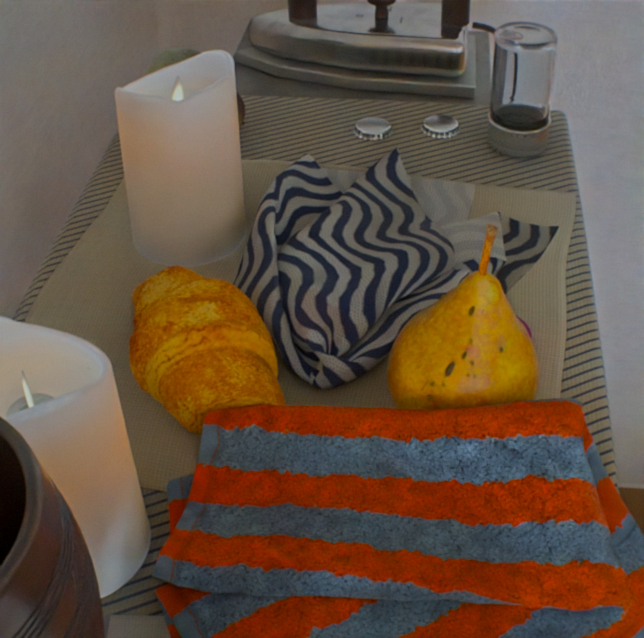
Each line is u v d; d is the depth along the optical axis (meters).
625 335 1.393
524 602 0.407
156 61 0.725
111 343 0.590
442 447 0.457
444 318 0.477
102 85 0.991
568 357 0.570
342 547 0.431
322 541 0.435
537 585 0.409
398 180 0.692
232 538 0.444
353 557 0.425
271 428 0.482
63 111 0.892
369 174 0.696
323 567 0.419
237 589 0.421
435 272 0.609
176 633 0.427
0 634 0.264
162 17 1.167
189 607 0.425
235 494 0.469
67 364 0.440
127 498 0.438
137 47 1.095
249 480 0.473
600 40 1.123
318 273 0.587
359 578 0.415
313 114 0.800
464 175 0.723
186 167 0.600
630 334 1.391
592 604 0.404
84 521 0.418
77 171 0.942
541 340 0.581
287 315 0.570
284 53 0.881
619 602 0.406
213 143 0.599
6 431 0.311
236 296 0.541
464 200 0.694
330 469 0.471
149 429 0.535
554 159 0.739
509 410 0.457
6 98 0.768
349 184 0.714
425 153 0.749
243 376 0.510
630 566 0.439
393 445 0.466
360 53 0.852
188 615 0.422
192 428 0.514
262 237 0.604
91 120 0.969
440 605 0.418
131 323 0.604
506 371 0.473
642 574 0.438
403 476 0.459
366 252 0.615
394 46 0.844
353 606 0.419
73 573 0.299
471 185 0.708
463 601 0.419
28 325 0.433
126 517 0.440
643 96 1.160
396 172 0.696
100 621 0.323
